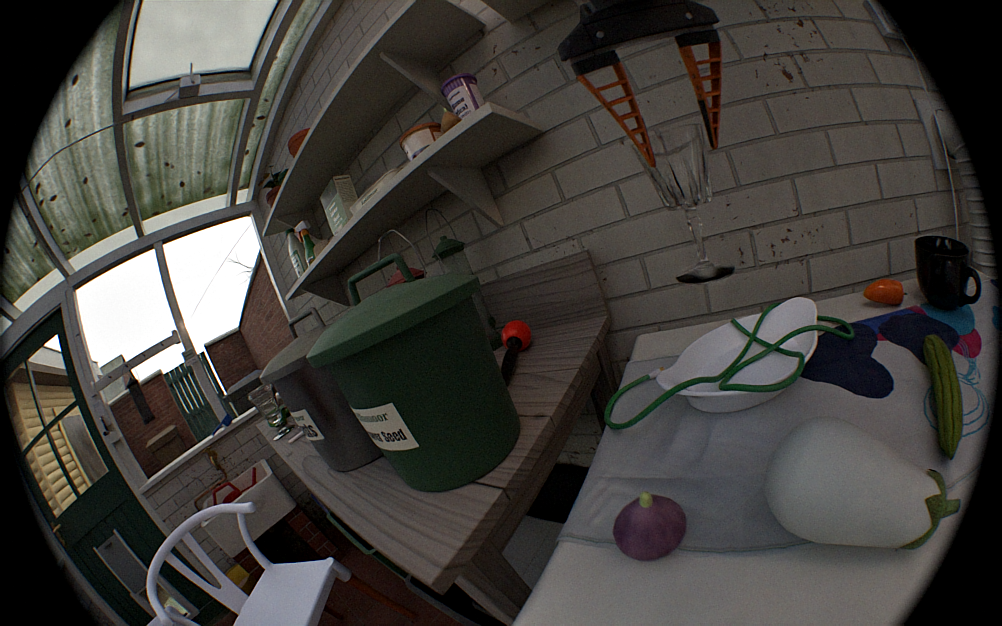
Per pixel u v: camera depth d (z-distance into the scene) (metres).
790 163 0.295
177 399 2.832
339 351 0.210
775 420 0.192
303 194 0.888
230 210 1.246
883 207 0.189
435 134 0.515
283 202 0.851
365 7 0.518
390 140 0.707
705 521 0.154
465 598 0.687
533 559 0.709
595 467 0.263
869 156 0.172
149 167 0.570
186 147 0.690
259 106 0.842
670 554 0.146
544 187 0.567
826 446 0.083
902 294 0.139
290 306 1.554
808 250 0.333
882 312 0.174
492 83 0.509
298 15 0.516
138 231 0.720
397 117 0.662
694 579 0.119
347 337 0.208
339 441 0.352
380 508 0.270
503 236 0.666
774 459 0.115
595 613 0.128
